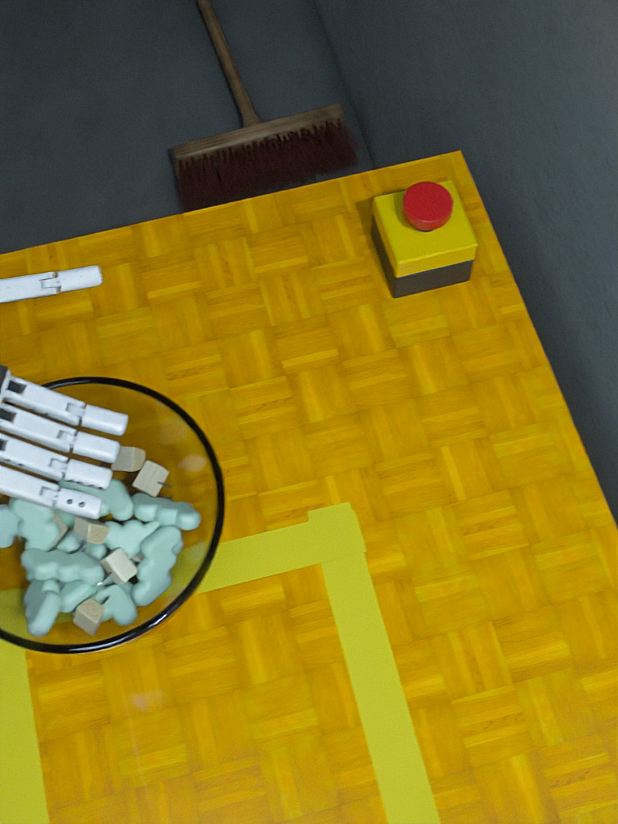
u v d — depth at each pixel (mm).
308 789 755
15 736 774
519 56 1158
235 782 758
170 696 784
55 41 2108
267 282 934
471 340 906
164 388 892
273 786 756
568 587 813
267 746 768
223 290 931
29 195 1951
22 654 799
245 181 1881
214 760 764
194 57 2084
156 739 771
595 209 1060
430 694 781
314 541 832
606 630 799
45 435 725
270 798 753
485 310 918
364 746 767
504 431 869
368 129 1934
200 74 2065
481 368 894
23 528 770
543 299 1263
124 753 768
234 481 855
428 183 878
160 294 931
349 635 801
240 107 1972
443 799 750
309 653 796
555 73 1076
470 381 889
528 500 844
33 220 1927
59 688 788
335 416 878
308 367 898
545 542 829
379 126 1847
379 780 756
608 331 1100
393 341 907
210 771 761
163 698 784
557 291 1213
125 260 946
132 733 773
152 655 797
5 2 2155
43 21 2131
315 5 2126
